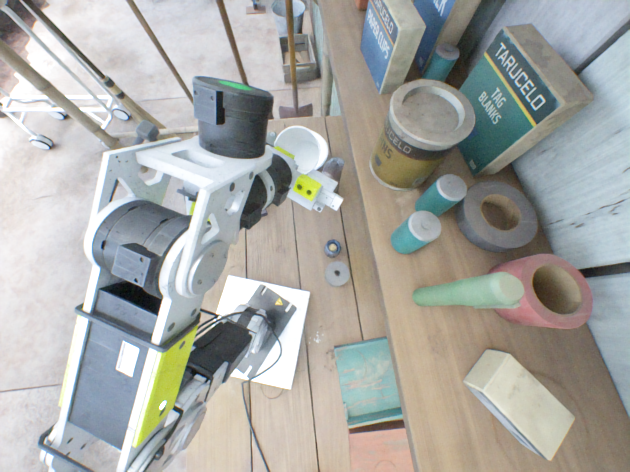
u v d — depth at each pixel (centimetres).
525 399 19.8
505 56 23.4
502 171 31.4
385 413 56.2
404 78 33.8
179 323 16.7
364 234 74.4
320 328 64.7
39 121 181.1
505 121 24.8
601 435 21.5
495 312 25.2
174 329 16.3
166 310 14.9
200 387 27.1
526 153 30.0
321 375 60.8
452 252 27.4
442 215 29.0
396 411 56.3
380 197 29.6
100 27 220.9
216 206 14.6
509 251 27.5
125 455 16.3
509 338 24.3
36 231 150.5
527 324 23.0
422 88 23.6
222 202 15.1
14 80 196.4
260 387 59.6
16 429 115.0
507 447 21.1
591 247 24.1
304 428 56.9
